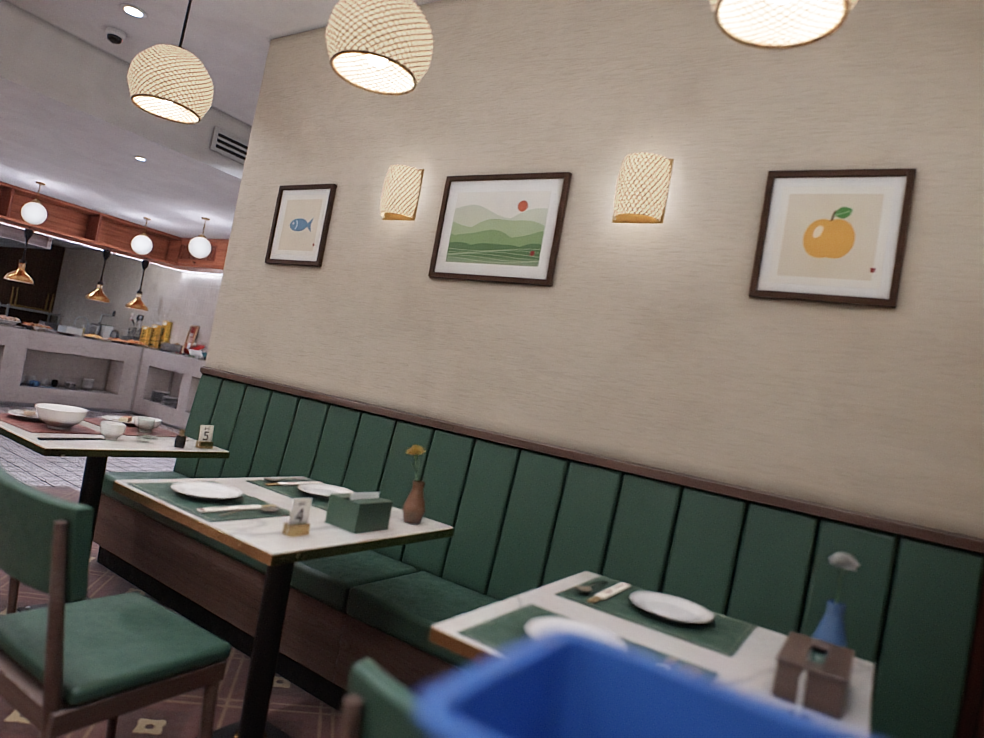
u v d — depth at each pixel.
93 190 6.693
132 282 10.395
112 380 8.437
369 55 1.913
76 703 1.229
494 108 2.740
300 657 2.240
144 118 4.476
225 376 3.337
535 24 2.679
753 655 1.302
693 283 2.197
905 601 1.677
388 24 1.784
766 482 1.999
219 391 3.363
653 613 1.441
